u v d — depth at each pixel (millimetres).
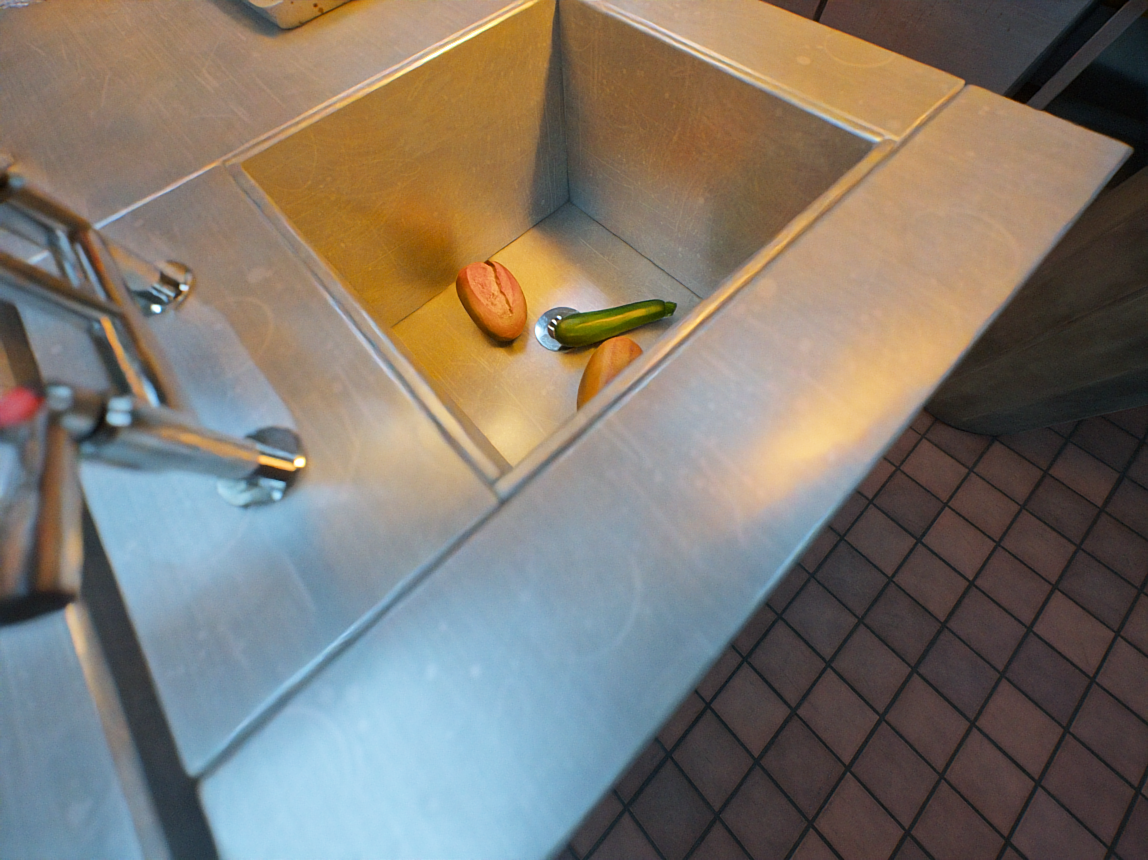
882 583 958
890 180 271
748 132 355
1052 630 901
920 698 866
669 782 834
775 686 890
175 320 259
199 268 276
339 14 409
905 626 921
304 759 162
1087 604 917
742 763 840
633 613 176
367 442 216
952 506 1018
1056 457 1053
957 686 871
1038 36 904
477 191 513
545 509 196
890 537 998
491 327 511
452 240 541
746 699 883
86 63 399
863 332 226
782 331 229
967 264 240
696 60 347
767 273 246
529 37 420
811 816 801
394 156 409
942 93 304
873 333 225
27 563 89
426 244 515
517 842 148
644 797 827
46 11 452
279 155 340
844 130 299
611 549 187
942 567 964
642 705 163
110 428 135
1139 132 1242
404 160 419
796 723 861
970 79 1025
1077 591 928
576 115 507
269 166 341
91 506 211
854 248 250
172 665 178
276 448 212
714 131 379
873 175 274
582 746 158
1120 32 836
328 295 261
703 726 869
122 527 205
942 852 769
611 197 565
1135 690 850
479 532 194
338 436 219
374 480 207
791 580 972
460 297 517
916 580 956
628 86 418
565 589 181
